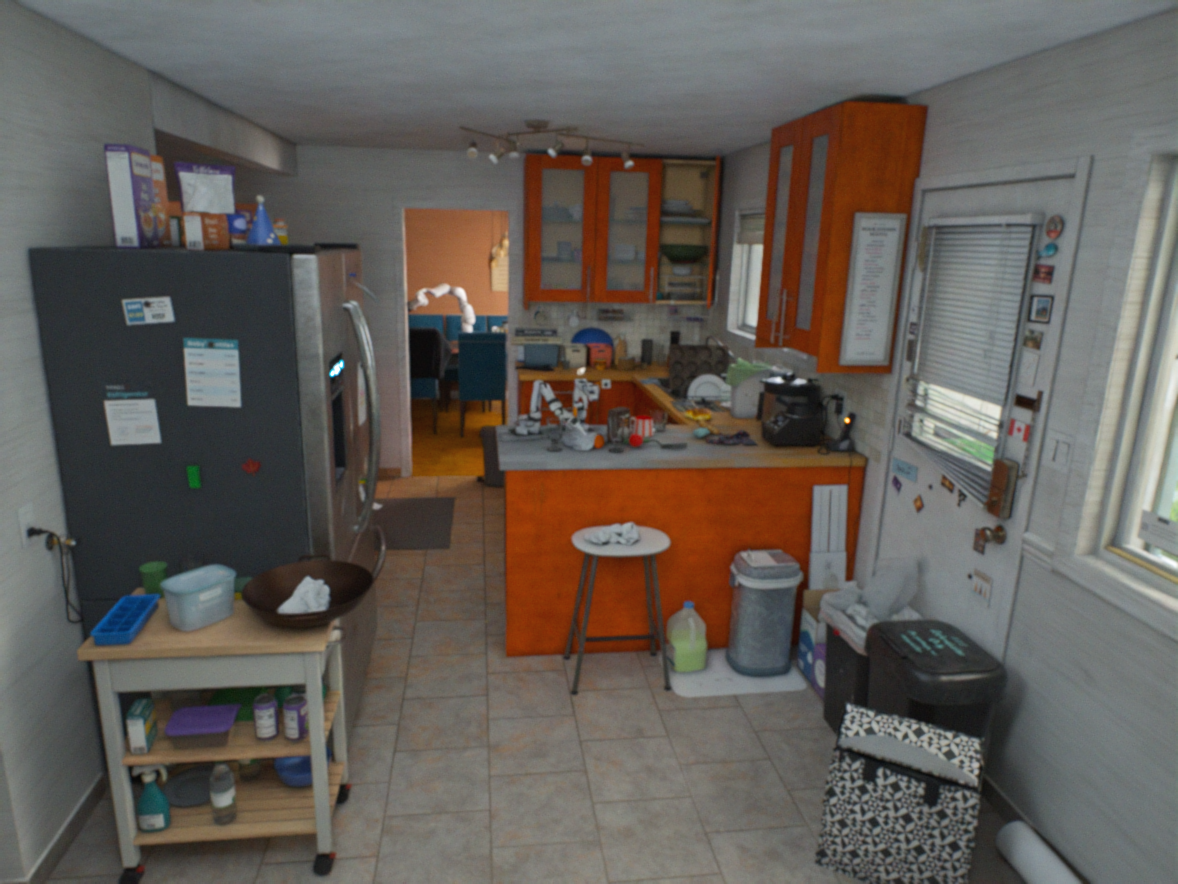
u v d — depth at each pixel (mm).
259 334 2321
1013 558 2540
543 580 3470
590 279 5636
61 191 2396
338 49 2613
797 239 3431
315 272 2298
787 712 3181
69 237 2441
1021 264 2465
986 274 2636
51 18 2308
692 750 2929
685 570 3543
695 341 6177
